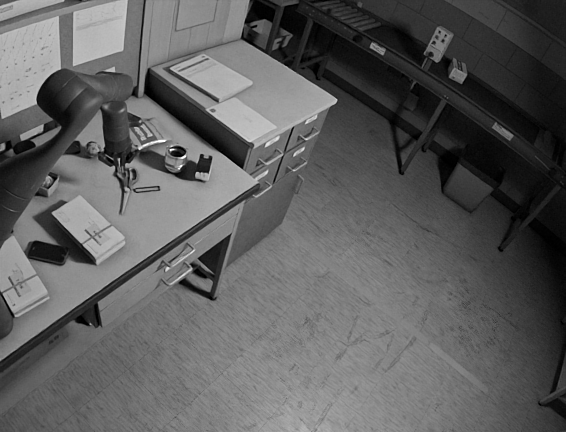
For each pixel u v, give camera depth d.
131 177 1.410
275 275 2.356
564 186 2.475
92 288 1.118
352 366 2.110
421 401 2.064
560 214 3.090
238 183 1.520
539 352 2.466
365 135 3.479
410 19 3.127
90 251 1.138
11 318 0.972
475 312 2.551
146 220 1.313
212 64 1.759
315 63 3.914
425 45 3.074
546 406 2.202
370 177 3.132
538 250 3.153
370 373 2.107
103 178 1.375
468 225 3.091
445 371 2.217
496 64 2.876
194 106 1.611
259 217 2.130
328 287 2.395
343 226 2.733
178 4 1.552
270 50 3.290
